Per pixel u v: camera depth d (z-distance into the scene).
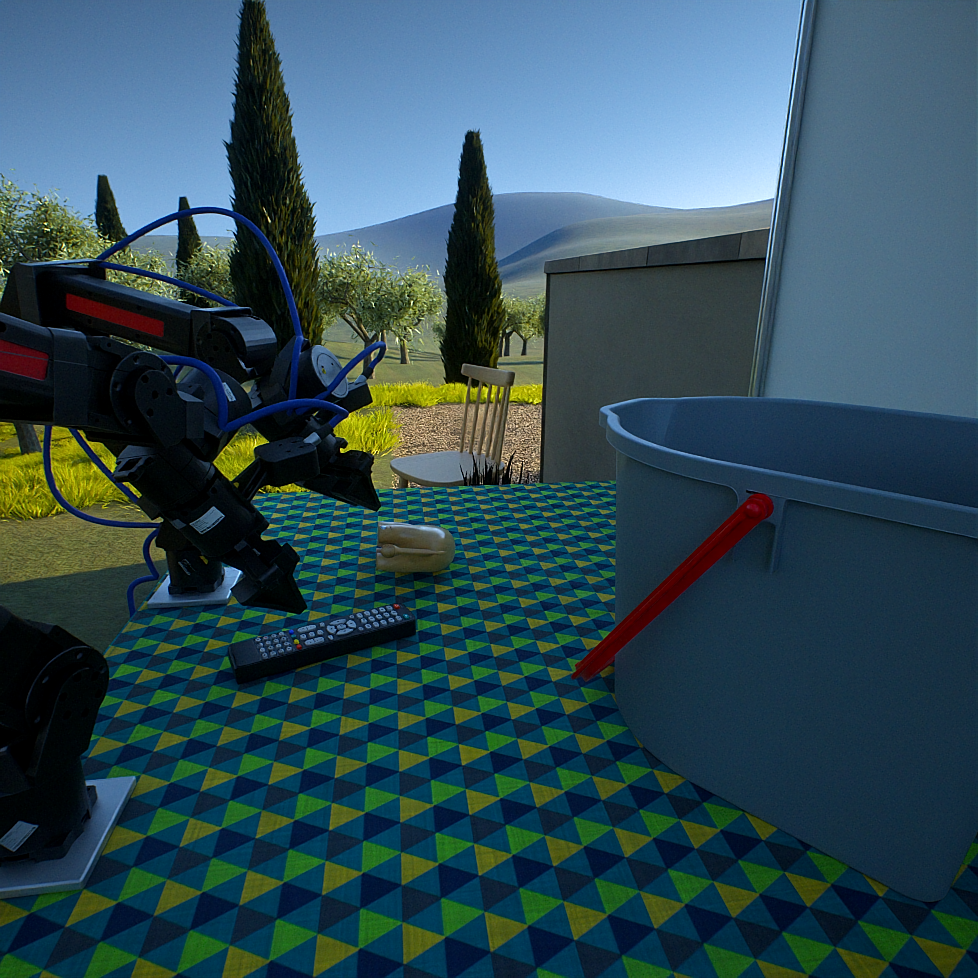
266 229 10.798
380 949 0.367
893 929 0.381
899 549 0.350
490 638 0.692
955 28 0.791
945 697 0.354
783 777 0.435
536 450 4.735
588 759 0.516
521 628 0.712
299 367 0.649
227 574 0.820
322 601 0.770
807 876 0.414
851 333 0.988
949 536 0.333
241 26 10.324
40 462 6.569
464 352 14.520
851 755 0.399
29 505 3.396
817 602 0.388
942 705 0.356
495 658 0.654
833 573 0.378
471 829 0.448
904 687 0.367
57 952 0.364
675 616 0.464
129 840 0.437
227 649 0.667
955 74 0.793
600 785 0.489
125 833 0.443
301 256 11.320
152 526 0.756
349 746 0.528
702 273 1.667
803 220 1.092
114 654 0.656
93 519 0.754
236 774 0.497
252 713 0.568
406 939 0.373
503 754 0.520
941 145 0.817
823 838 0.427
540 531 0.994
